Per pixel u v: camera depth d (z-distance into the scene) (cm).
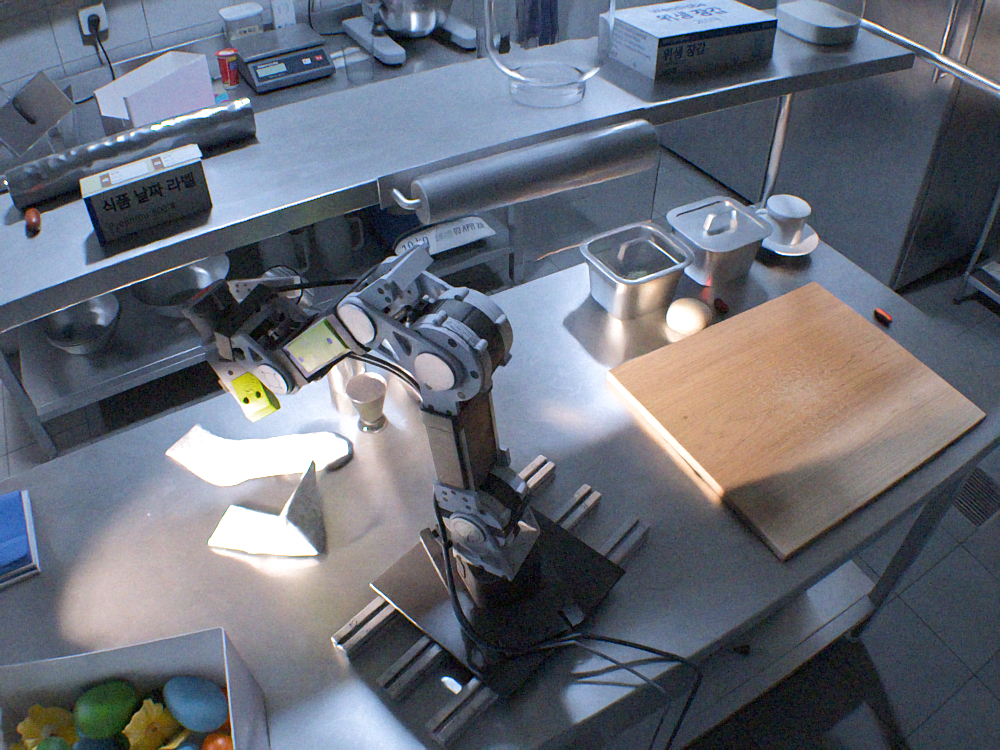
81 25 209.7
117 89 190.3
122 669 76.0
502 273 296.0
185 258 74.4
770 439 113.5
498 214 327.3
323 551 102.0
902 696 169.6
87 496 108.1
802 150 289.9
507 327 69.5
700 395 120.5
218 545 101.3
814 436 113.8
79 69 220.6
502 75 101.6
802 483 107.2
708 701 152.7
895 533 205.5
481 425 77.4
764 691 154.2
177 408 244.4
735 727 167.2
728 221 143.2
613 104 94.5
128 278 72.2
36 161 78.0
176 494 108.8
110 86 187.8
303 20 247.4
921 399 119.1
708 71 103.5
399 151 85.4
